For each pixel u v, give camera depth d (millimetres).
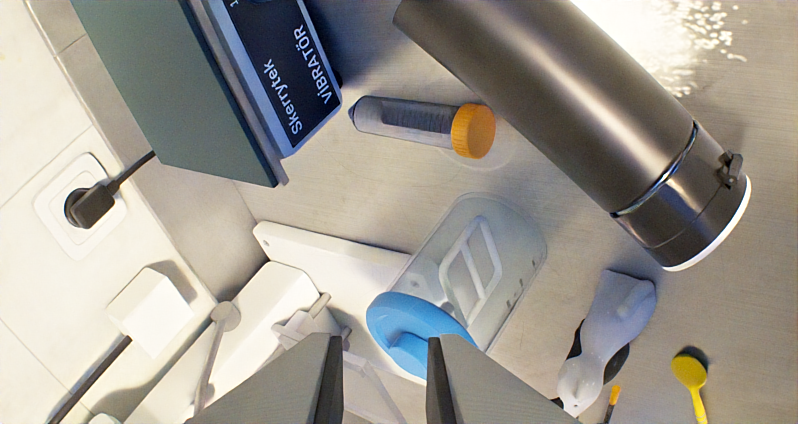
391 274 582
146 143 606
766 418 435
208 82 373
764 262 343
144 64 408
